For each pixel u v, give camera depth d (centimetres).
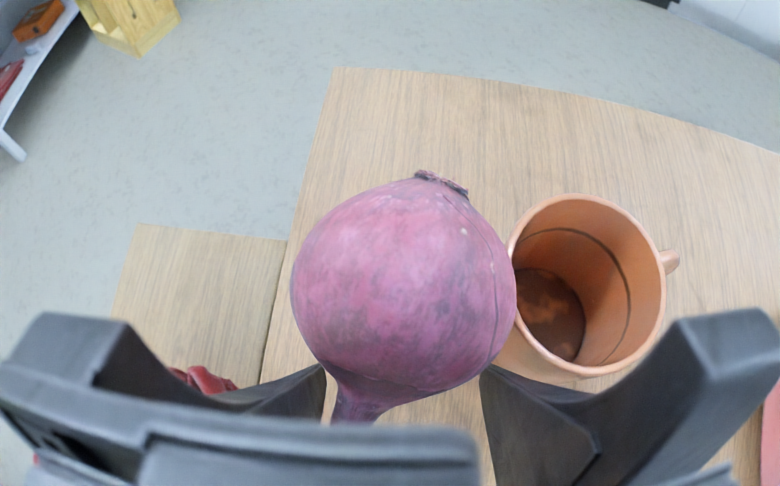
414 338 10.5
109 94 139.3
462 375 11.7
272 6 151.7
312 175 29.7
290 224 111.9
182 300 55.8
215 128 126.7
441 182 13.8
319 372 14.2
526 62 132.9
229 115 128.5
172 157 123.4
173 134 127.2
